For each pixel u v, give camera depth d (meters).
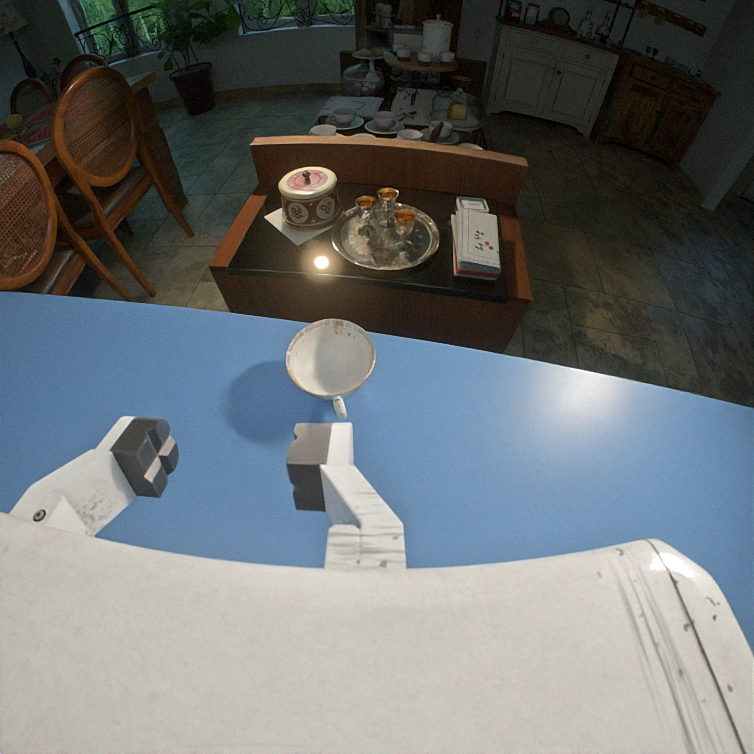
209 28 1.806
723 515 0.335
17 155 0.624
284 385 0.430
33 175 0.714
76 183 0.891
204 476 0.376
